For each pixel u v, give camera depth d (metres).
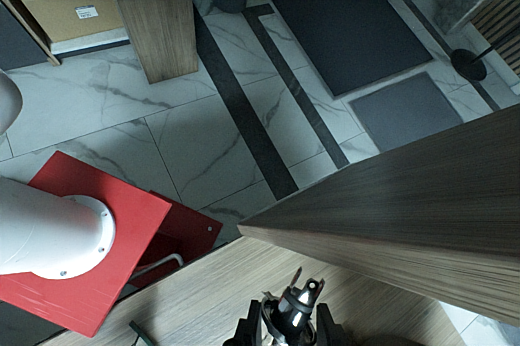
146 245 0.376
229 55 1.482
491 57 1.961
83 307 0.334
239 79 1.438
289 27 1.659
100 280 0.348
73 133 1.146
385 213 0.111
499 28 1.857
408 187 0.136
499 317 0.058
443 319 0.448
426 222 0.083
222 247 0.413
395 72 1.722
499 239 0.057
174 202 1.122
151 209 0.393
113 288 0.348
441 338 0.436
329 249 0.127
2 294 0.321
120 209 0.384
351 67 1.652
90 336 0.325
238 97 1.395
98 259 0.347
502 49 1.885
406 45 1.844
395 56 1.779
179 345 0.357
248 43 1.544
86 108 1.198
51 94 1.186
